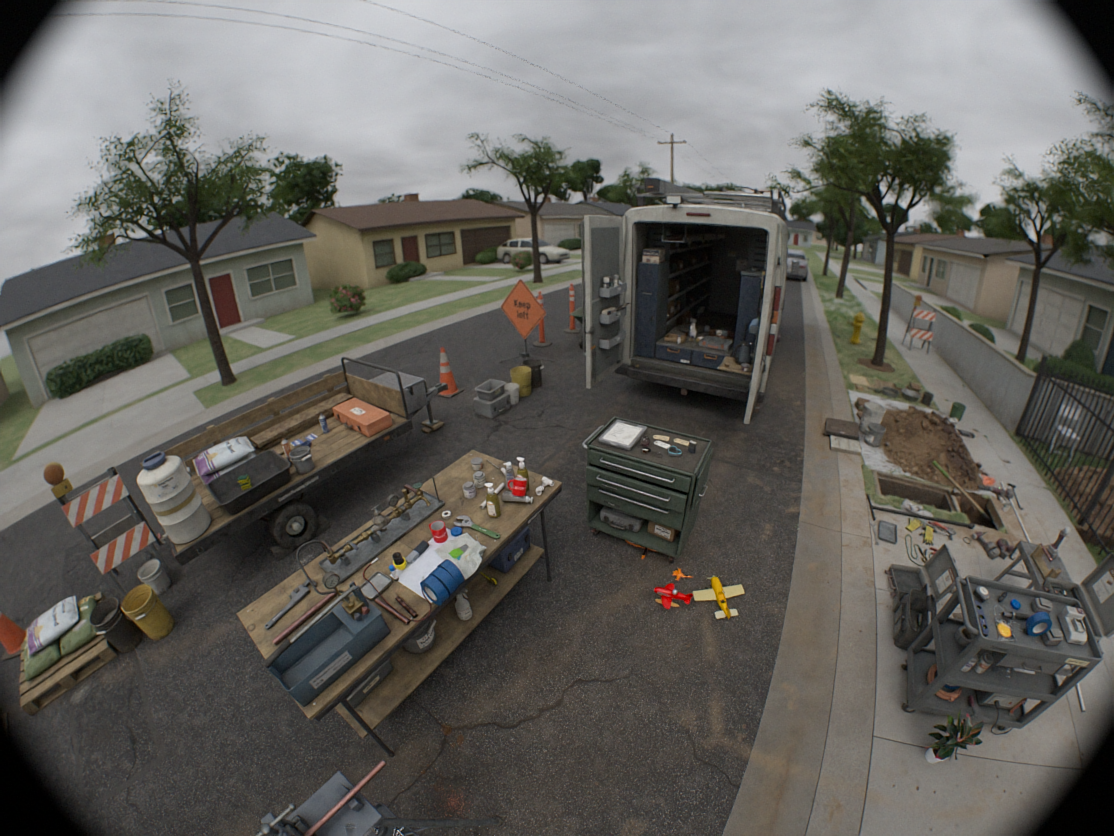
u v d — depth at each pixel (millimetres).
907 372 6176
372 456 4322
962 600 1249
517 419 5043
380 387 3872
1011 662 972
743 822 1187
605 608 2509
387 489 3766
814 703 1680
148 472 1890
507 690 1981
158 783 1023
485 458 2710
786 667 1932
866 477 3499
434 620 1938
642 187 4699
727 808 1268
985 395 4839
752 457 4040
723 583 2608
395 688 1725
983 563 2187
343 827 729
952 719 1102
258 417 3409
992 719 1059
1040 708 866
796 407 5049
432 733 1712
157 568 2249
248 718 1582
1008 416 4014
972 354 5498
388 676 1786
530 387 5674
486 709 1867
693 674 2001
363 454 3385
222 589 2444
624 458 2637
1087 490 2225
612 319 4429
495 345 7937
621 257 4591
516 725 1782
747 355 3805
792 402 5194
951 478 3005
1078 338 5899
